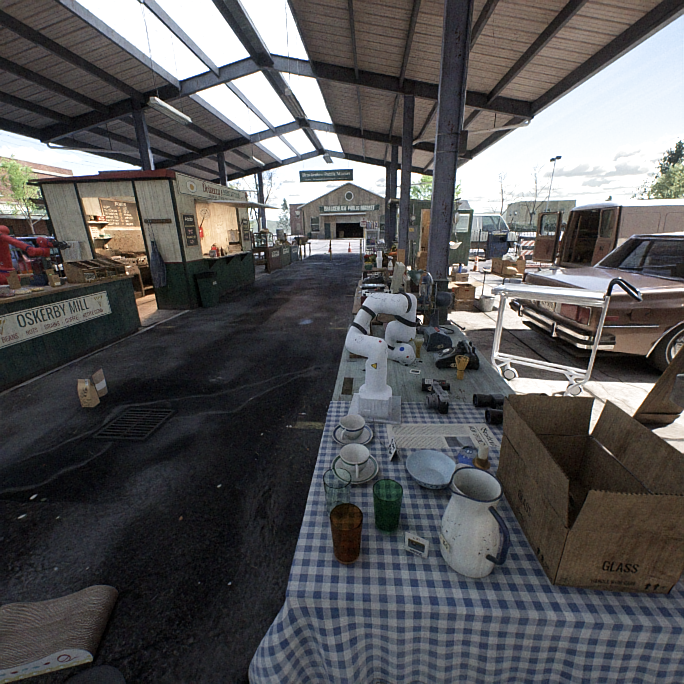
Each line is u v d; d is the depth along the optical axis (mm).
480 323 5060
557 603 609
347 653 634
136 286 7582
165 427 2522
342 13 6035
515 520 783
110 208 7359
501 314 3014
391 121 11137
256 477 1992
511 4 5006
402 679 663
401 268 2821
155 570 1455
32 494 1896
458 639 630
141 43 6895
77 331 3902
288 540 1583
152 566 1473
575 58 5989
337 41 7005
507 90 7641
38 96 7781
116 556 1522
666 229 6513
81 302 3937
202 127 11681
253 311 6101
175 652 1170
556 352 3852
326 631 631
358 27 6373
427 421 1189
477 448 1039
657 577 607
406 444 1065
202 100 9664
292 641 649
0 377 3093
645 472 682
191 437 2393
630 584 618
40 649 1130
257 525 1667
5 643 1144
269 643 654
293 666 657
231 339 4545
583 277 3626
